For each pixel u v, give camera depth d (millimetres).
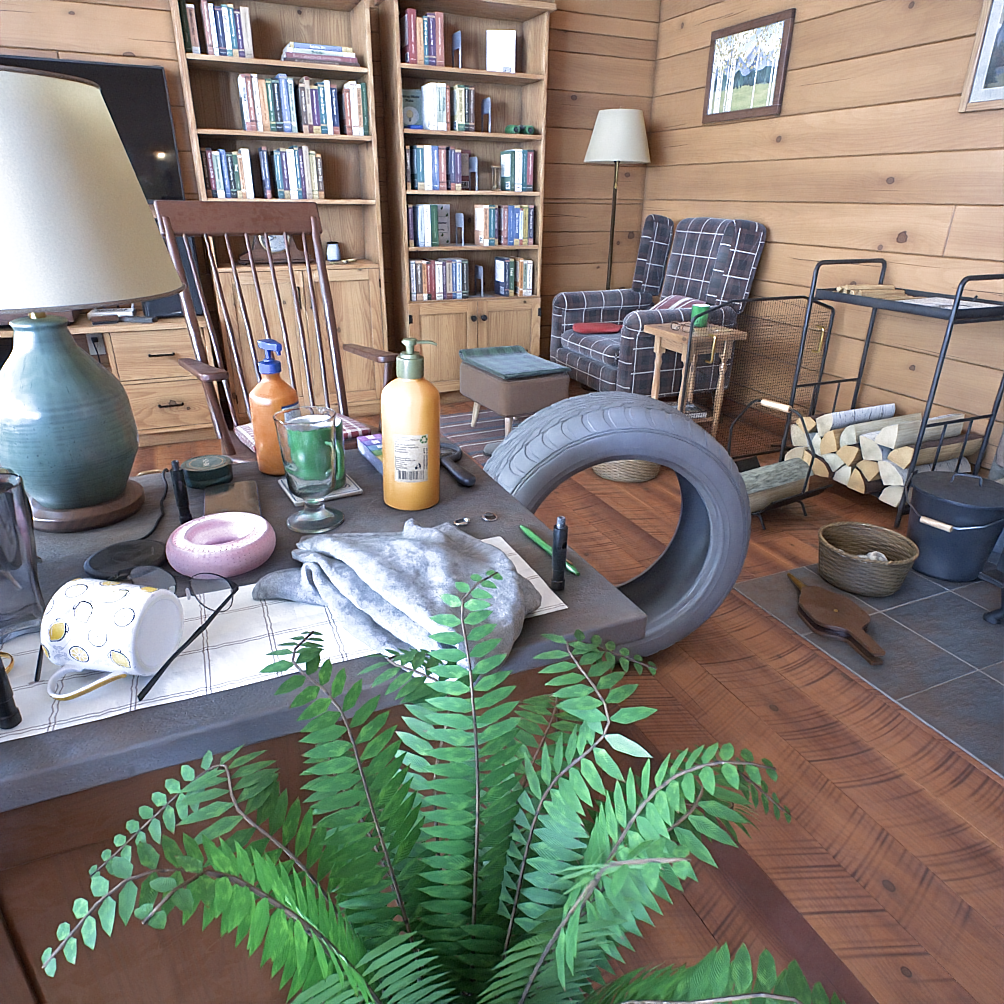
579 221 4243
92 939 305
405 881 464
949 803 1415
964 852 1309
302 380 3606
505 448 1654
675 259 3925
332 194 3600
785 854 1300
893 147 2820
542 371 3240
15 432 829
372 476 1086
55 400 830
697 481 1607
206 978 702
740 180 3600
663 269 4070
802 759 1521
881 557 2227
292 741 630
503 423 3721
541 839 443
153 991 681
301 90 3157
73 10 2958
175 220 2246
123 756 552
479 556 799
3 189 685
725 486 1605
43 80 702
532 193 3774
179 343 3200
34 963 614
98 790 571
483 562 753
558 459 1522
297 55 3094
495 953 467
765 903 1209
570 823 425
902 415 2964
